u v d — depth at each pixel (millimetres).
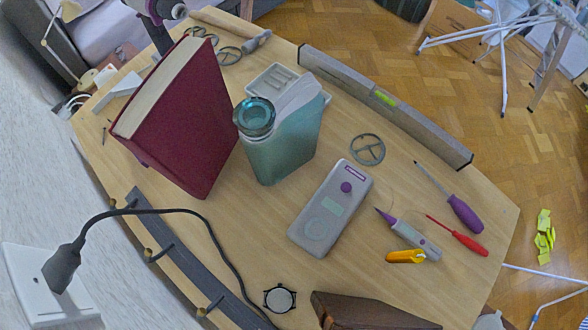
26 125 279
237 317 321
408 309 325
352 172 391
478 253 347
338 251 367
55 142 365
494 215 382
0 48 388
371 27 1730
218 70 292
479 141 1333
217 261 359
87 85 812
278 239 375
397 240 372
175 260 353
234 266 356
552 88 1618
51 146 337
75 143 477
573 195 1162
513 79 1601
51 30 605
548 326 812
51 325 106
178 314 306
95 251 257
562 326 788
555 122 1438
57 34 641
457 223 380
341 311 204
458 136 1344
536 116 1448
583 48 1340
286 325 321
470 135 1349
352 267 357
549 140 1357
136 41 1067
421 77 1527
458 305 321
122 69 529
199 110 286
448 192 403
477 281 335
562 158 1293
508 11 1361
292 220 387
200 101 280
